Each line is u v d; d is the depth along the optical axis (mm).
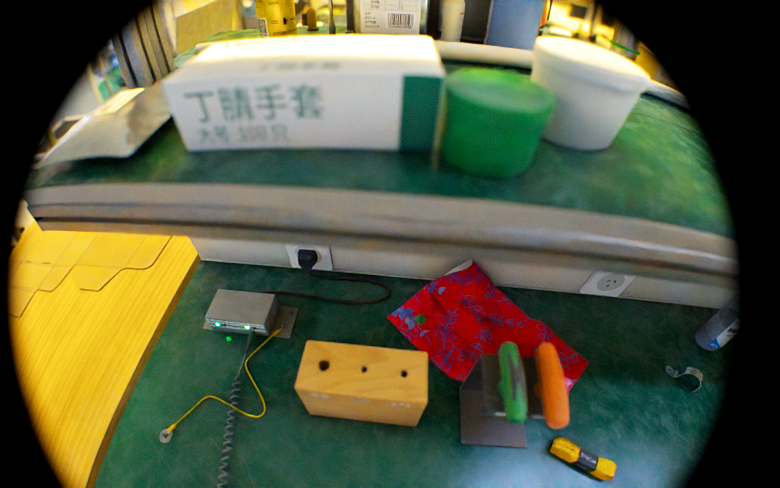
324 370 433
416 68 234
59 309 633
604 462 406
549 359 351
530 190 246
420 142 272
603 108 251
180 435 452
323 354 412
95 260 717
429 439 456
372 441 454
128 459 426
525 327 554
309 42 283
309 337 556
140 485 406
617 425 460
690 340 547
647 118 357
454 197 240
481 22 506
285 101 247
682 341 547
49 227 311
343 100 246
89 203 280
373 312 587
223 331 562
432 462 437
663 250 247
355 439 456
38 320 613
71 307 637
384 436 459
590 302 602
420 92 239
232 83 235
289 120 260
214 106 250
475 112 219
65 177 270
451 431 463
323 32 547
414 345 547
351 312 587
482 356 395
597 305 598
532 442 451
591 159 280
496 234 260
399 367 402
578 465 421
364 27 461
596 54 262
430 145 274
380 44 276
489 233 260
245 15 2492
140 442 443
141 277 688
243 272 644
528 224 250
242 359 530
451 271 605
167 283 678
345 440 455
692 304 593
